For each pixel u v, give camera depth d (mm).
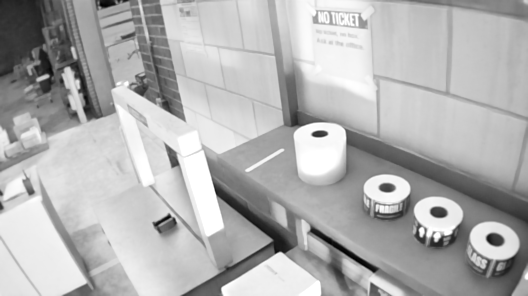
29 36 15849
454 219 612
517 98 592
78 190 3787
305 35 1029
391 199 696
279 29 1004
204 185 1293
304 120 1137
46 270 2141
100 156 4497
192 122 2057
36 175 2235
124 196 2079
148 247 1654
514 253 504
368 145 952
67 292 2413
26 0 14985
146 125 1457
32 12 15467
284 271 1137
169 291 1396
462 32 637
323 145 810
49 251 2125
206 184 1297
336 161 838
